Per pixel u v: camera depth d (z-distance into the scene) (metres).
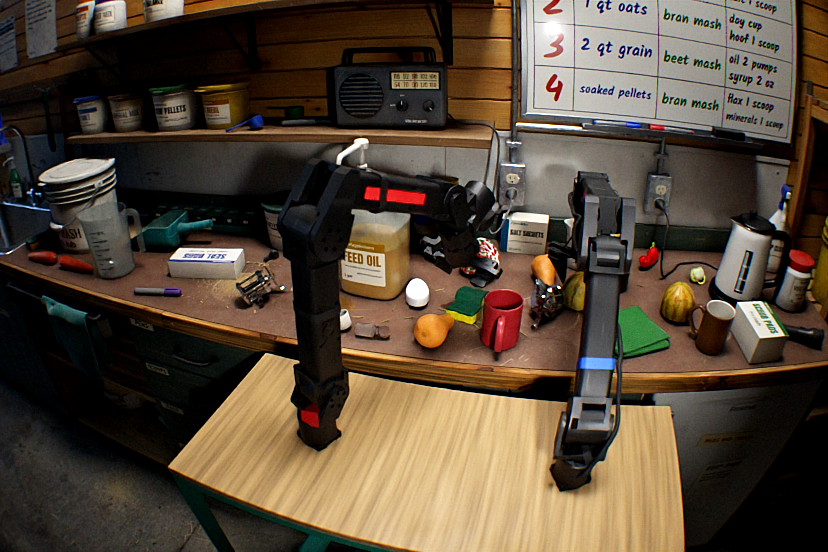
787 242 0.811
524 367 0.852
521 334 0.953
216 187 1.644
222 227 1.521
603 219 0.681
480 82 1.267
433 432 0.728
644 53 1.080
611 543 0.455
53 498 1.281
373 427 0.748
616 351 0.830
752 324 0.732
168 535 1.251
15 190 1.933
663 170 1.180
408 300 1.081
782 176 1.035
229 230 1.518
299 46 1.378
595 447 0.572
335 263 0.628
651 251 1.172
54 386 1.559
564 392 0.851
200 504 0.683
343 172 0.586
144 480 1.485
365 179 0.626
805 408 0.674
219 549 0.749
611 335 0.602
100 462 1.532
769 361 0.694
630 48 1.089
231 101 1.319
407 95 1.163
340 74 1.181
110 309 1.142
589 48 1.128
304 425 0.690
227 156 1.585
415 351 0.930
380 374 0.961
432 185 0.722
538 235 1.260
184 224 1.418
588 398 0.570
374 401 0.810
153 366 1.209
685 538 0.926
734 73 0.997
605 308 0.622
